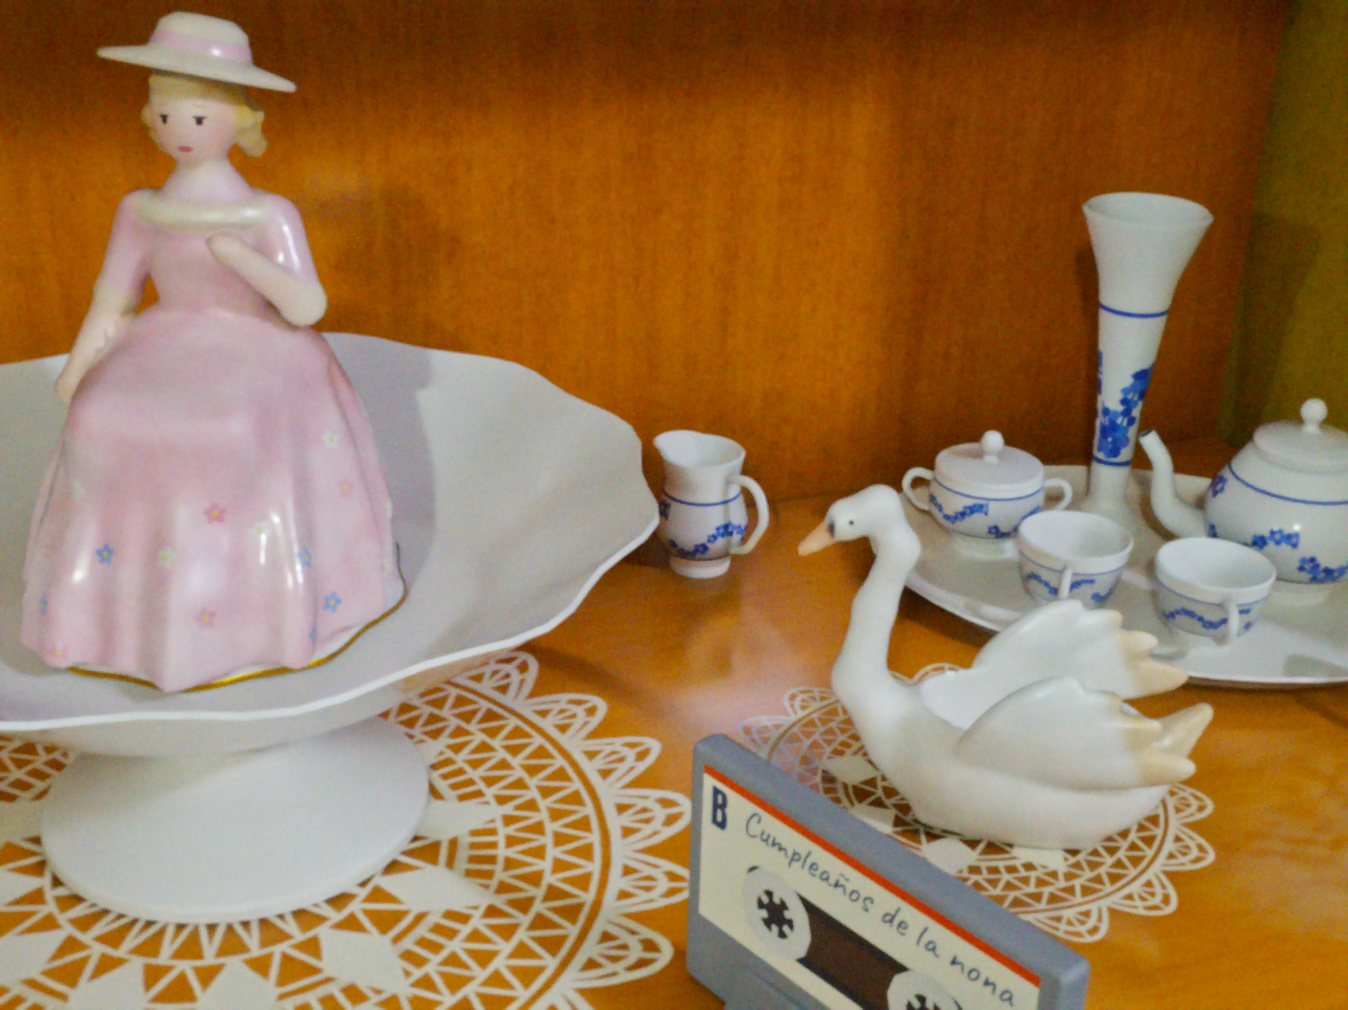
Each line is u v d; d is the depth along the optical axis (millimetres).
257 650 391
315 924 415
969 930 323
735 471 568
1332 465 543
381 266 548
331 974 397
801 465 640
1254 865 444
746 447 628
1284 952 414
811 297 612
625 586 576
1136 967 407
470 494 471
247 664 392
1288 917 426
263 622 391
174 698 388
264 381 392
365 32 516
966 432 663
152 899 412
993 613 556
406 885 427
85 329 413
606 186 566
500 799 463
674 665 529
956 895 328
